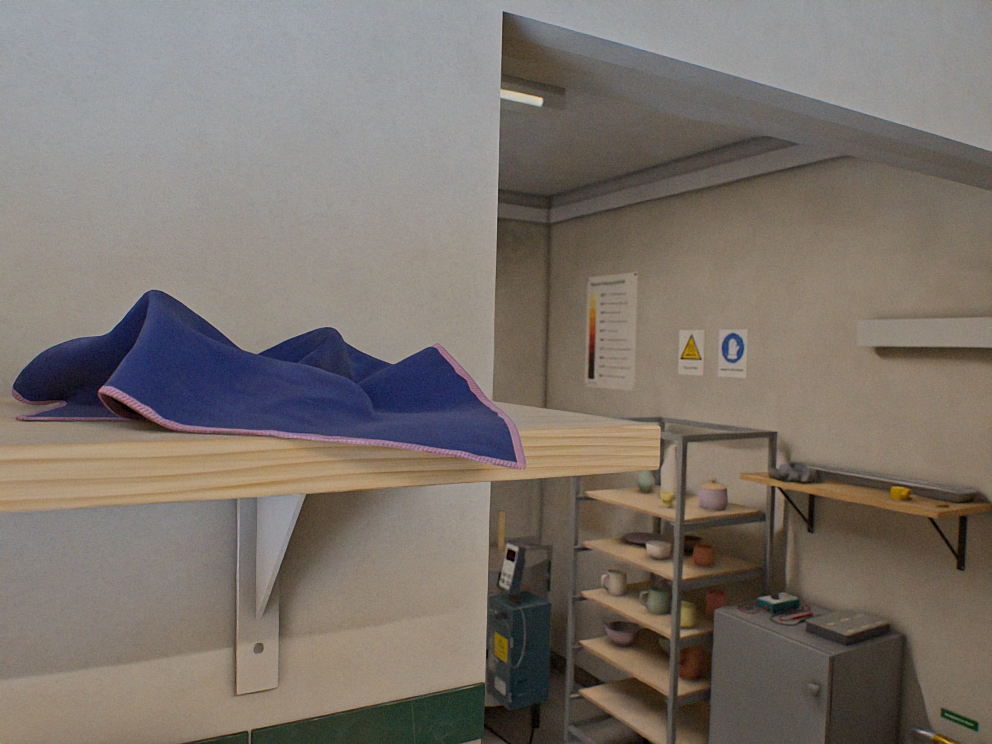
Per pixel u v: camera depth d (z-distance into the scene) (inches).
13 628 17.73
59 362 14.08
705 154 135.92
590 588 162.44
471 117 23.14
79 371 14.15
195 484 10.69
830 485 104.08
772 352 122.72
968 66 35.96
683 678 117.03
